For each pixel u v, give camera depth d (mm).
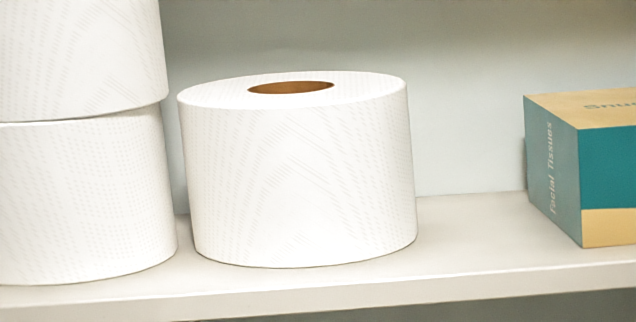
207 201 767
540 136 818
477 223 823
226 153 748
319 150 739
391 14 865
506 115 887
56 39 715
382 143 755
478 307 919
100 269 752
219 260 773
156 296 723
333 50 868
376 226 762
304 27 864
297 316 912
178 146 878
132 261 761
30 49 715
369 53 870
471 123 886
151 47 751
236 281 739
